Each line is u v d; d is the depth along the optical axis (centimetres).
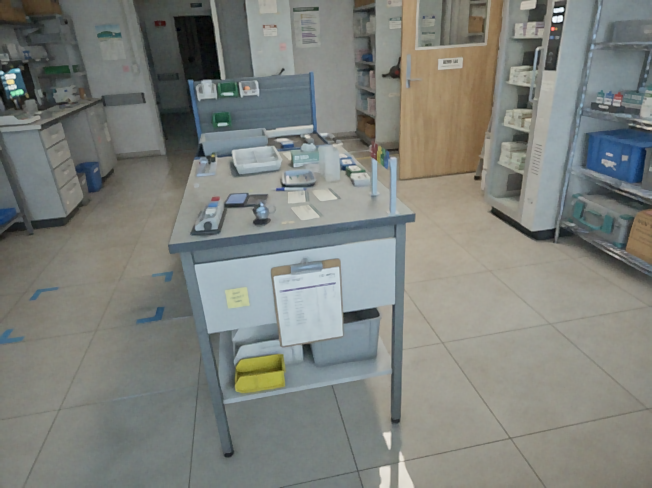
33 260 342.9
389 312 251.7
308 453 169.2
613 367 201.8
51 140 389.1
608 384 192.6
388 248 144.9
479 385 196.4
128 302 277.8
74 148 504.4
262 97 267.7
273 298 144.4
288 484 157.9
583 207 291.5
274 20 503.4
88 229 396.3
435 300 260.2
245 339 182.0
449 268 294.2
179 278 302.8
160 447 175.6
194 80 1455.7
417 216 380.3
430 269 294.4
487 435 172.0
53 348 238.8
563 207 307.3
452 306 253.6
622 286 262.5
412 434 174.5
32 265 334.8
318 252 140.6
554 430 172.4
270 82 264.4
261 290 142.3
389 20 526.3
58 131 406.6
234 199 157.6
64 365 225.2
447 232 346.7
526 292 262.5
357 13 615.8
